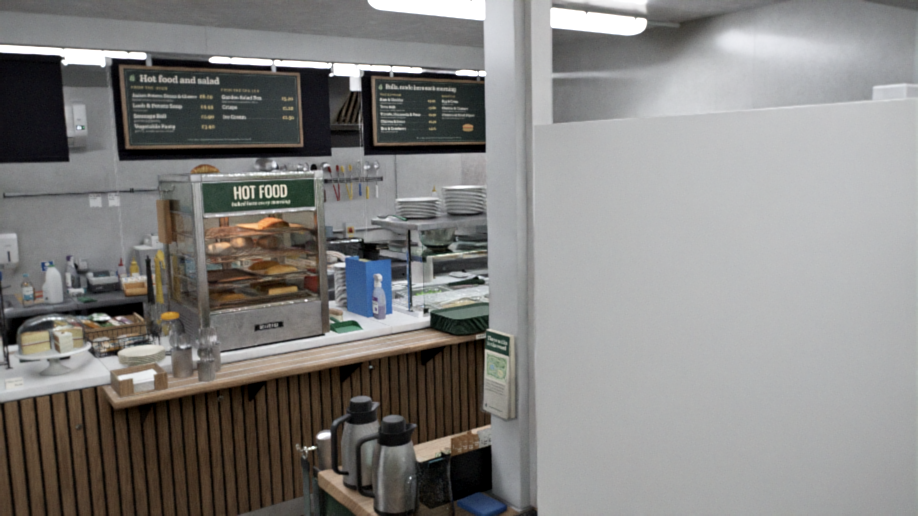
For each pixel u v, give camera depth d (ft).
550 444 4.504
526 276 6.109
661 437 3.796
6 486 10.055
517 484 6.325
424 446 7.755
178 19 11.842
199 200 11.248
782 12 11.646
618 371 3.993
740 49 12.299
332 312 13.920
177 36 12.245
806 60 11.407
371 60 14.272
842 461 3.036
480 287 16.128
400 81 14.701
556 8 11.363
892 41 10.380
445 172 24.339
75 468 10.521
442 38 14.389
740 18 12.244
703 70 12.915
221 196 11.446
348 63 14.152
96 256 18.677
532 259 6.033
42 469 10.318
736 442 3.437
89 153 18.359
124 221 18.966
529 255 6.059
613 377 4.027
